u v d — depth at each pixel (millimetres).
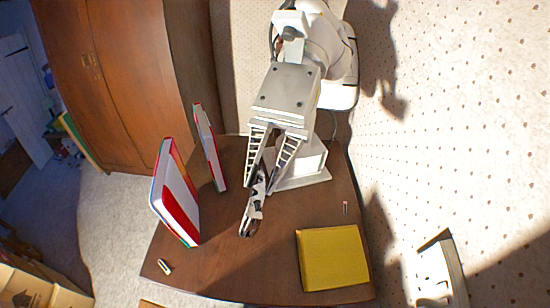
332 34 238
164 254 358
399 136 335
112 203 1200
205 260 360
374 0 362
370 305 335
